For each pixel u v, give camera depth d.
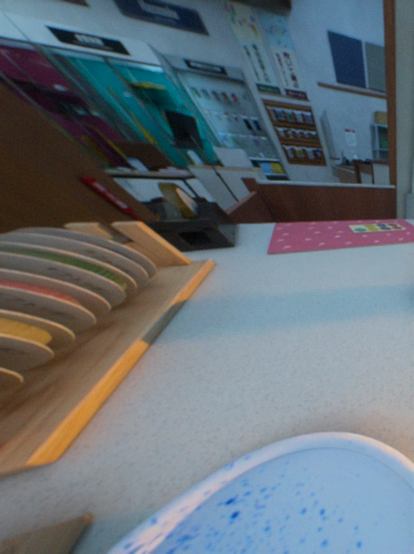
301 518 0.087
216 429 0.119
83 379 0.129
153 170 2.214
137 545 0.066
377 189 1.173
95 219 1.100
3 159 0.847
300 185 1.021
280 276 0.273
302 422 0.125
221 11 2.439
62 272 0.144
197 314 0.200
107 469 0.101
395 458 0.089
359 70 3.195
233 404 0.131
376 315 0.217
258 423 0.123
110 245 0.179
